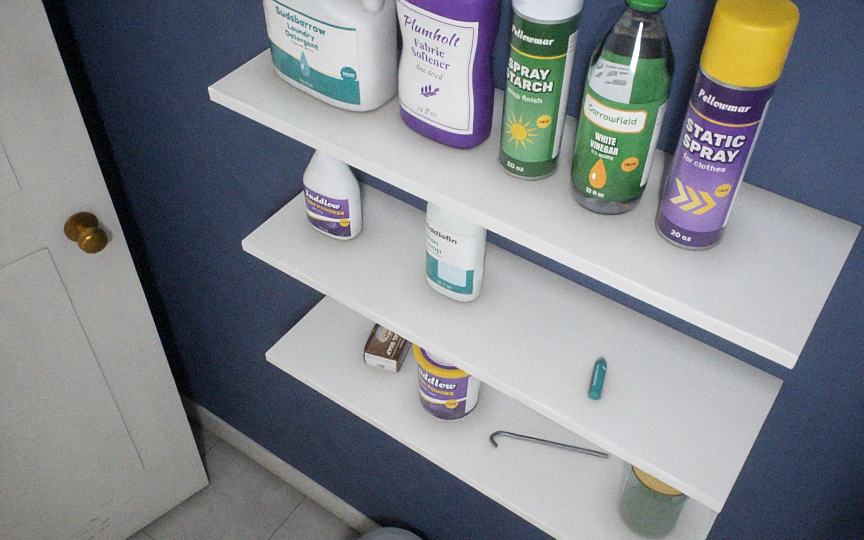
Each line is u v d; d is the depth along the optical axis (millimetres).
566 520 1155
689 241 803
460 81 858
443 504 1766
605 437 955
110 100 1566
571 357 1034
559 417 978
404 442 1251
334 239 1178
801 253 808
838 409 991
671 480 925
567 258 811
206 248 1701
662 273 788
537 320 1076
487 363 1027
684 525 1152
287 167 1359
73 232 1489
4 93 1279
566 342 1051
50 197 1429
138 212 1784
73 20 1473
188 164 1540
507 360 1030
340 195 1116
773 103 812
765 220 840
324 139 929
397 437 1255
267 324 1747
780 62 672
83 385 1713
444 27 818
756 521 1201
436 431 1252
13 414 1634
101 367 1723
